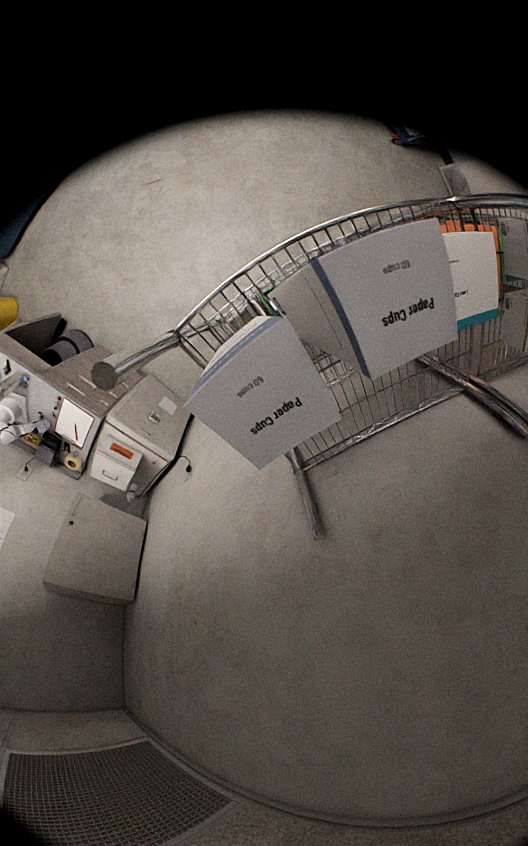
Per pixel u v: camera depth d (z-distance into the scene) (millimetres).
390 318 67
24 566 481
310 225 455
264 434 129
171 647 563
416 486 339
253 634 414
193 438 1292
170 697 472
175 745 371
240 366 86
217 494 736
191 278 683
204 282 735
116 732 364
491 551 219
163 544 882
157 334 955
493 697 127
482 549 230
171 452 1168
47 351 474
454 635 210
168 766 272
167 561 790
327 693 276
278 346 80
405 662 236
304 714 275
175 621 600
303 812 140
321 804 148
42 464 685
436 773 105
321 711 264
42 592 535
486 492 250
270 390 102
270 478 591
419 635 243
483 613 195
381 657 261
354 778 163
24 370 293
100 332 735
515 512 206
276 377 95
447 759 112
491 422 268
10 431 321
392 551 325
